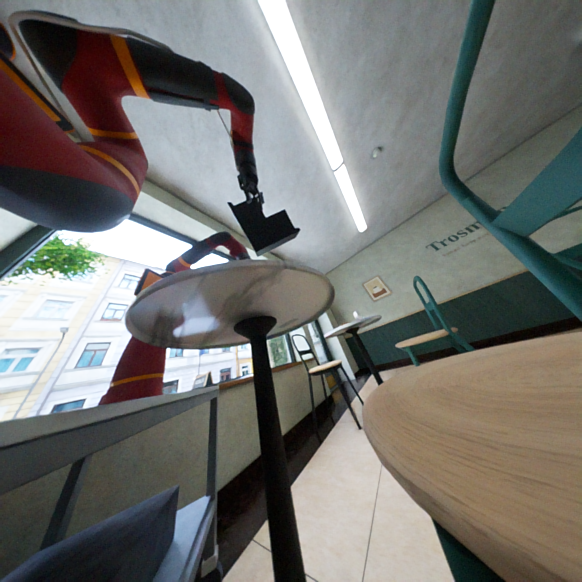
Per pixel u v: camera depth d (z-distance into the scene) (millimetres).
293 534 231
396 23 1072
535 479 58
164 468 609
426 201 2768
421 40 1168
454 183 323
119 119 352
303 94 1217
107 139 357
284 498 249
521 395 112
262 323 408
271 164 1612
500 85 1556
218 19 891
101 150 266
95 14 785
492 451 76
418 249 2796
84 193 188
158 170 1399
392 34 1109
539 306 1772
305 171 1766
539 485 56
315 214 2333
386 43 1137
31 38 247
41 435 106
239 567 434
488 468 68
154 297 246
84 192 187
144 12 817
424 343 857
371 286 3189
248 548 478
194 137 1285
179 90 356
